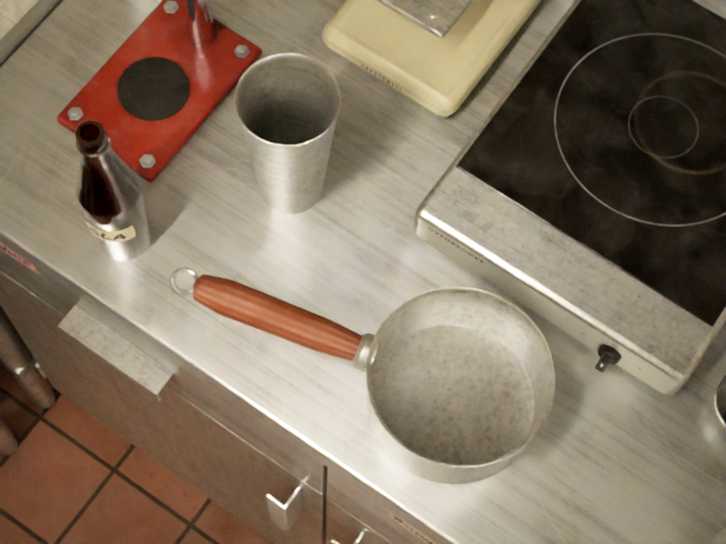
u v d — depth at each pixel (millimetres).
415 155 1301
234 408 1285
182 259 1252
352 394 1207
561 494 1178
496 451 1187
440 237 1220
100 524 2052
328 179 1288
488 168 1224
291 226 1268
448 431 1193
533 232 1205
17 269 1383
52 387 2132
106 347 1330
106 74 1310
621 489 1182
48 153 1289
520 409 1202
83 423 2112
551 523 1168
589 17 1289
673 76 1267
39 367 1868
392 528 1291
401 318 1172
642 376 1197
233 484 1676
